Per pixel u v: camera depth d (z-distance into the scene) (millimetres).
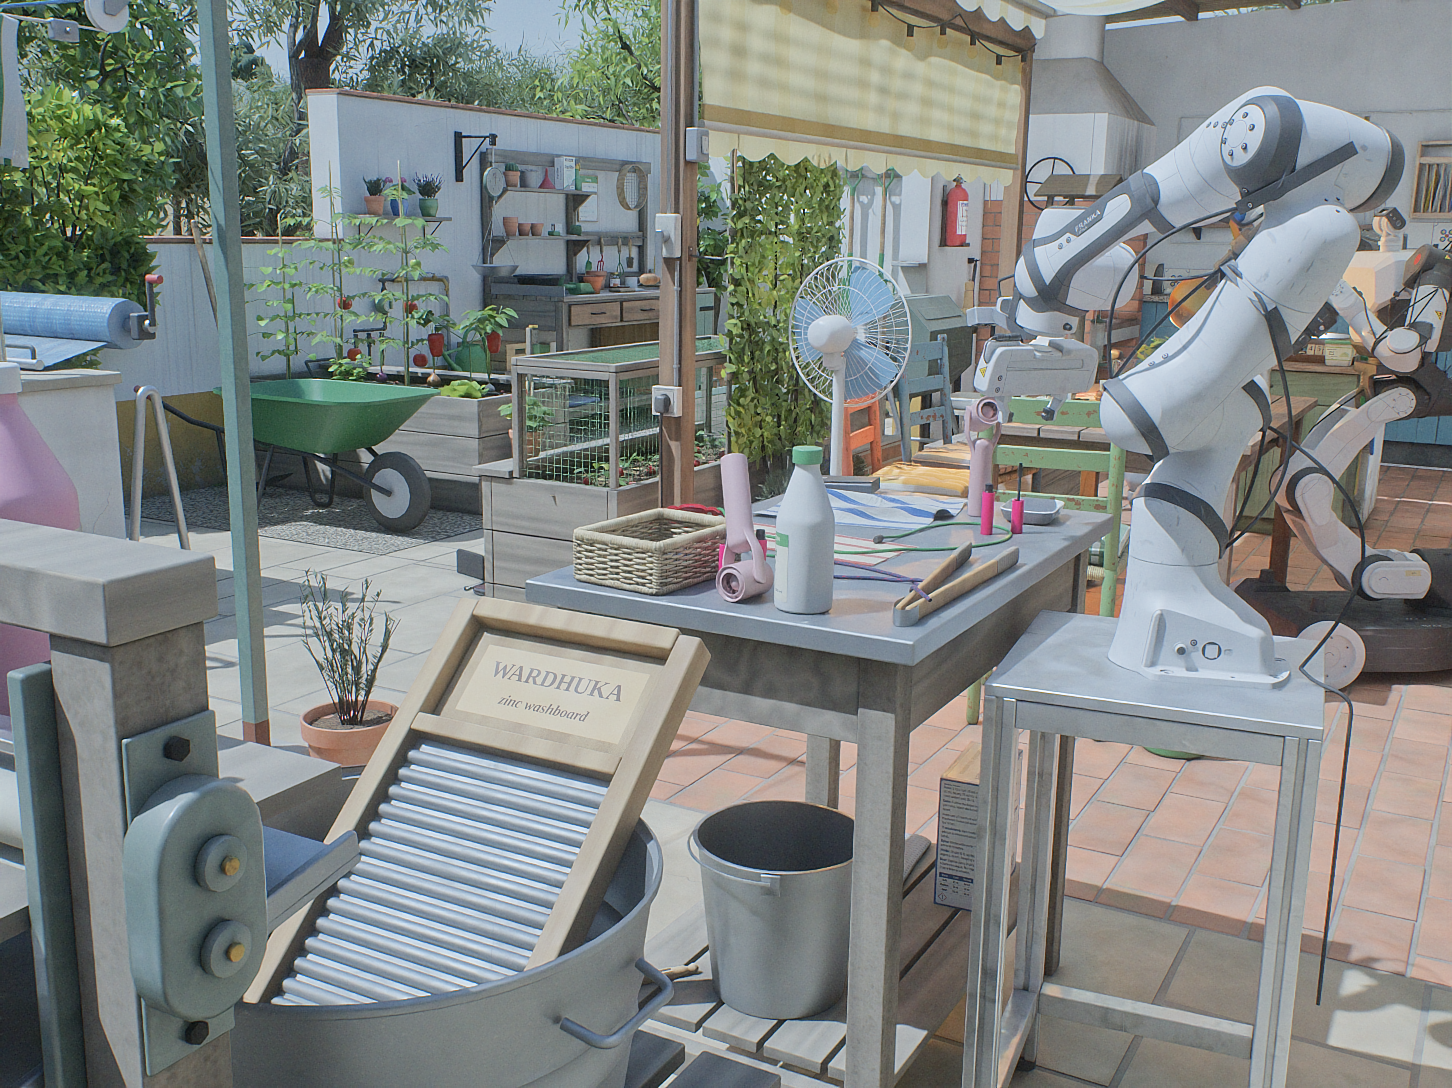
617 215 9828
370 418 5896
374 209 7617
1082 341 6607
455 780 1426
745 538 1822
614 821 1320
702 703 1842
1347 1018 2432
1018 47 6412
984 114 6198
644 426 9383
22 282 5835
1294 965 1711
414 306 6862
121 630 718
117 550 769
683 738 3687
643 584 1836
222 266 3145
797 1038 1969
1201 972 2571
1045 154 7644
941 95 5717
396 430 6201
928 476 4587
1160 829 3180
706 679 1833
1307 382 6102
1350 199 1662
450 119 8232
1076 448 4083
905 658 1653
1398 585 4303
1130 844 3107
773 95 4491
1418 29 8270
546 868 1331
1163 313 8666
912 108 5498
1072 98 7624
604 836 1313
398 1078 1068
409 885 1368
